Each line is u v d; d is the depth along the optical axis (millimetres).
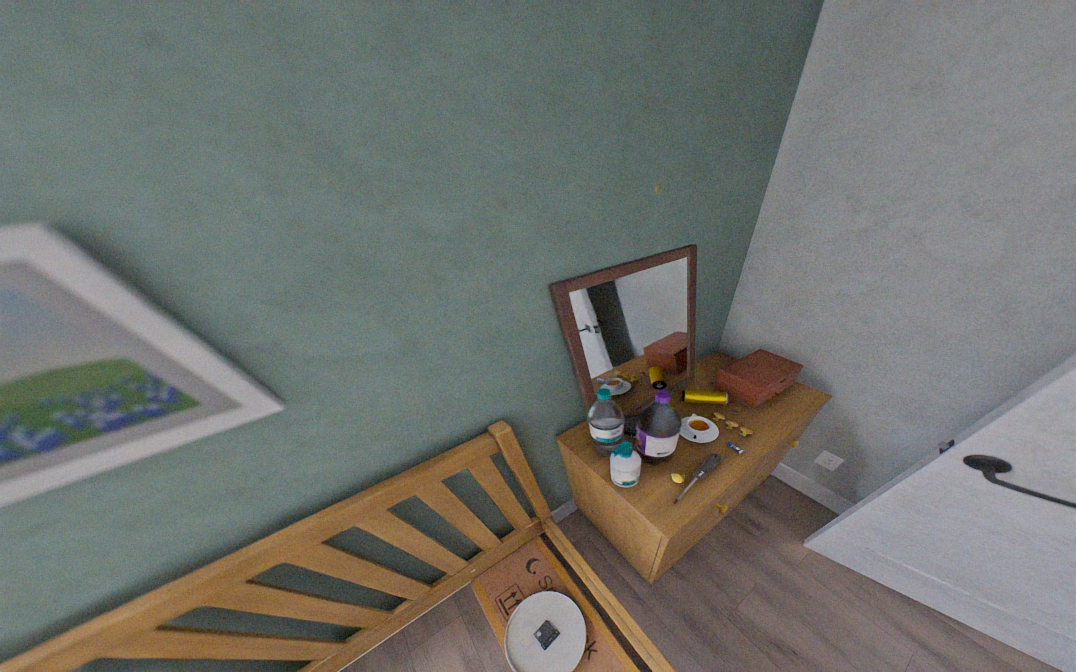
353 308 490
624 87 539
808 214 907
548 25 434
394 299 517
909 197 742
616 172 623
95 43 266
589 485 1003
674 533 720
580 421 1085
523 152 505
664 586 1217
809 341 1102
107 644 495
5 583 433
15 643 480
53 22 252
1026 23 535
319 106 356
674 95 602
